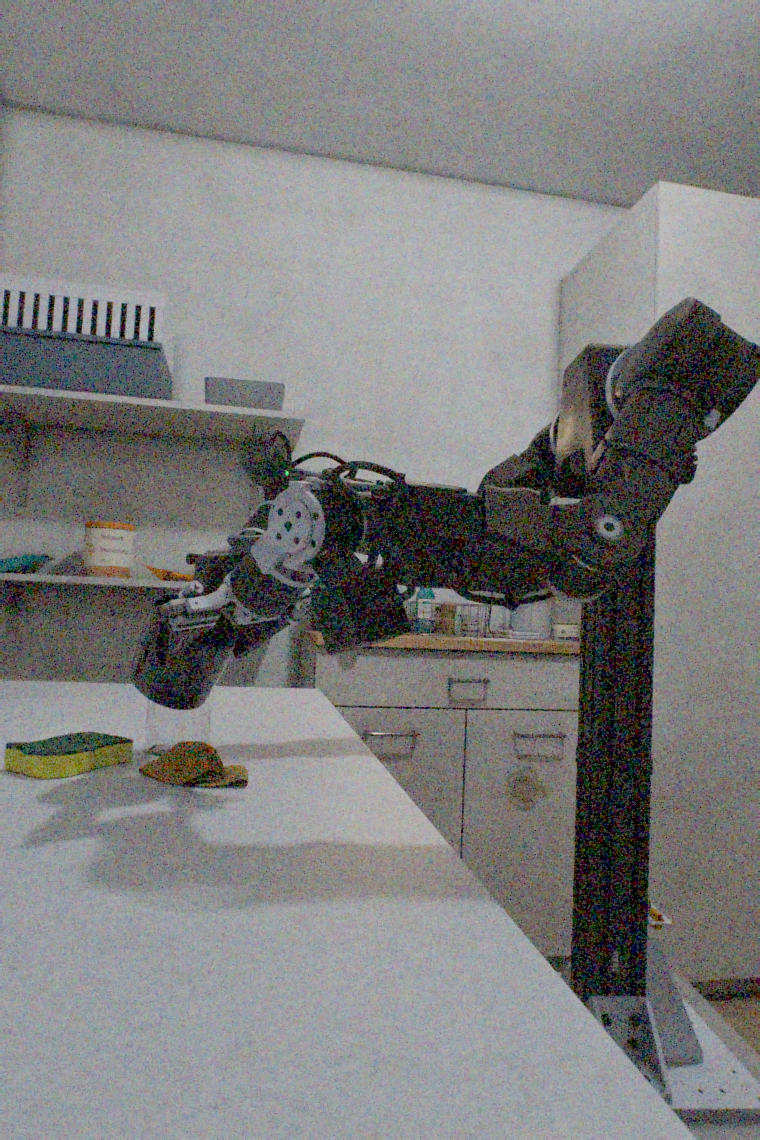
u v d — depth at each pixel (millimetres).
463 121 2108
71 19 1790
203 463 2179
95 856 475
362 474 2273
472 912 412
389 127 2149
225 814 586
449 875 470
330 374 2271
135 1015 292
